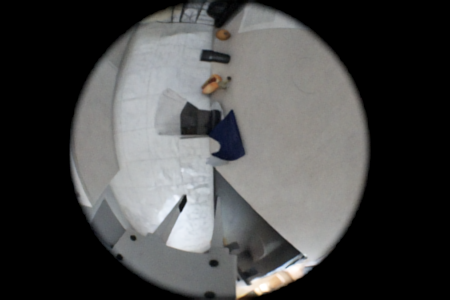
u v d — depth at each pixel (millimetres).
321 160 100
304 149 129
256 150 239
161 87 395
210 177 612
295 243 112
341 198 59
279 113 167
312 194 110
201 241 741
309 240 87
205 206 643
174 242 636
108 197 322
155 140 448
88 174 138
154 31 241
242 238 335
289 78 127
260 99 205
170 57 358
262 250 216
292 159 151
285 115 155
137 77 325
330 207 73
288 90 137
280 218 166
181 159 518
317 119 101
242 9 118
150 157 455
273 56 137
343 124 62
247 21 141
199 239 723
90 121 154
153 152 455
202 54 244
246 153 276
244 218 324
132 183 434
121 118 347
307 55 75
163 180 504
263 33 126
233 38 232
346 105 50
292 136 148
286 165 164
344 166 63
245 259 302
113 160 336
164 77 385
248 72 220
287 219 149
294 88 125
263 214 217
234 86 290
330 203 75
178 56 371
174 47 342
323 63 57
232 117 304
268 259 181
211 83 342
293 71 114
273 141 190
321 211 87
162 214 542
